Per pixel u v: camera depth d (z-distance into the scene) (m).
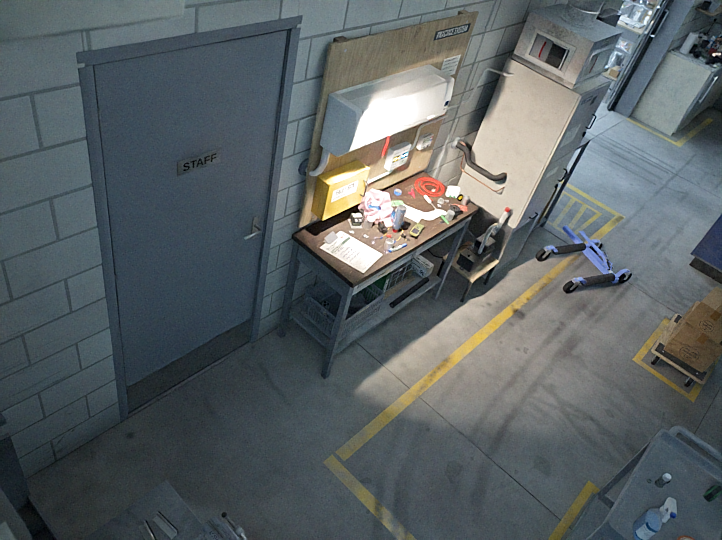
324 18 2.560
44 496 2.903
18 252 2.127
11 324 2.296
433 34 3.144
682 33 7.250
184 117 2.335
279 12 2.356
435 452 3.518
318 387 3.689
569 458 3.680
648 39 7.196
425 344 4.133
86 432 3.079
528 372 4.136
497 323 4.433
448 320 4.352
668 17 7.003
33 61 1.771
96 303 2.569
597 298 4.891
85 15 0.981
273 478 3.200
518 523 3.296
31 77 1.794
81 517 2.866
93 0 0.976
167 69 2.146
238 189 2.838
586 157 6.707
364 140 2.882
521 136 4.066
